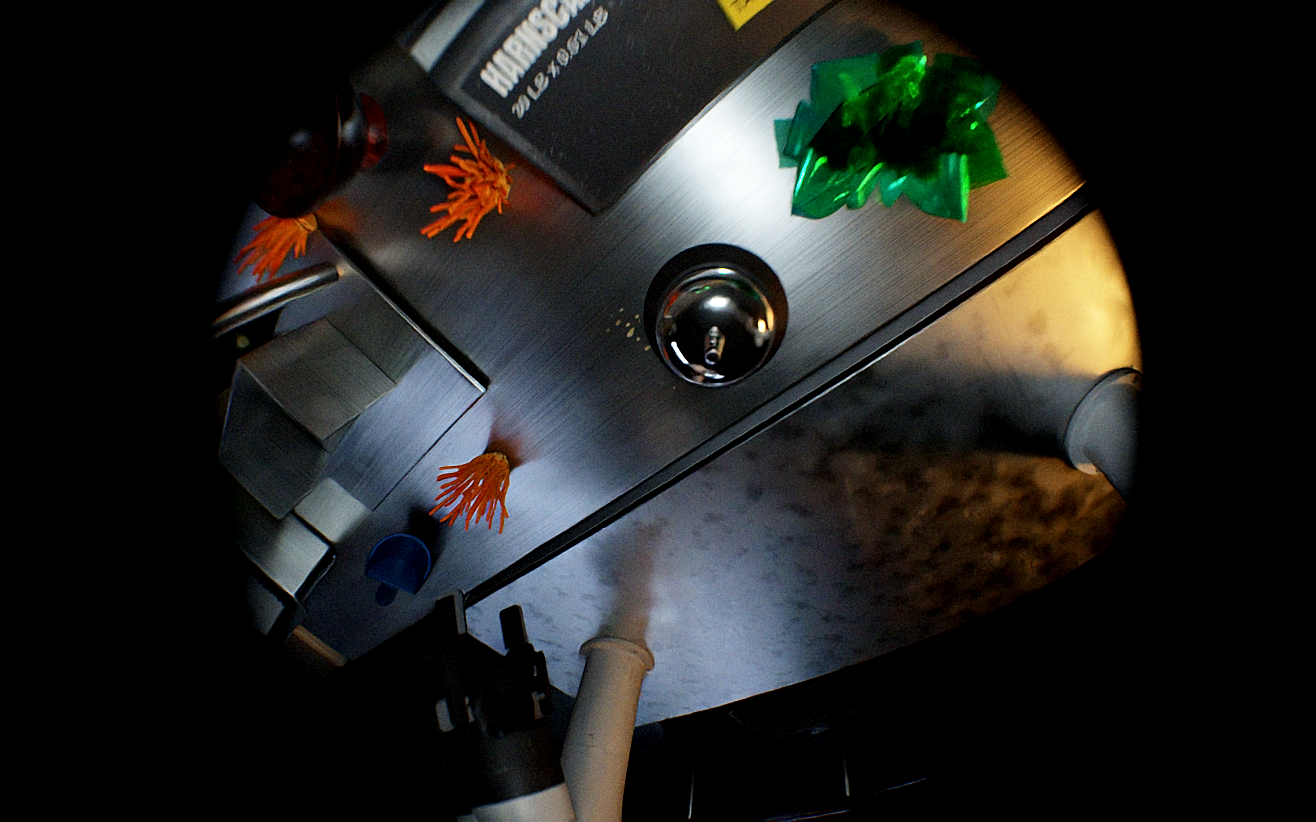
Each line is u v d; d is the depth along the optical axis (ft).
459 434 1.353
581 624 2.026
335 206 1.012
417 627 7.902
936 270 0.941
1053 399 1.173
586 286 1.060
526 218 0.990
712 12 0.594
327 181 0.880
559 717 3.701
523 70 0.590
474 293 1.102
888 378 1.210
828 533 1.540
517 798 0.792
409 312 1.150
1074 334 1.065
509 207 0.981
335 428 0.999
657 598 1.846
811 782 9.946
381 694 9.760
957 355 1.149
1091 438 1.142
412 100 0.869
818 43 0.746
